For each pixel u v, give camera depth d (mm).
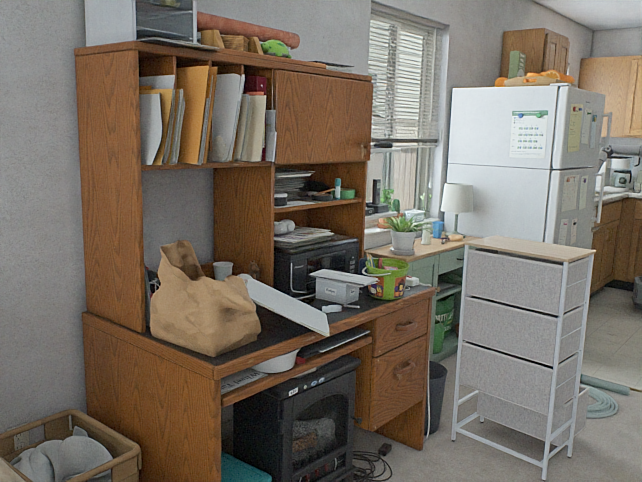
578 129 3577
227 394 1704
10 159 1819
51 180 1926
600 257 4965
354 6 2987
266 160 2155
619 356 3829
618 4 4701
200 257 2445
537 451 2649
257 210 2267
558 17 5126
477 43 4049
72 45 1918
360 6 3024
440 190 3931
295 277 2282
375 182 3037
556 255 2313
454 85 3883
